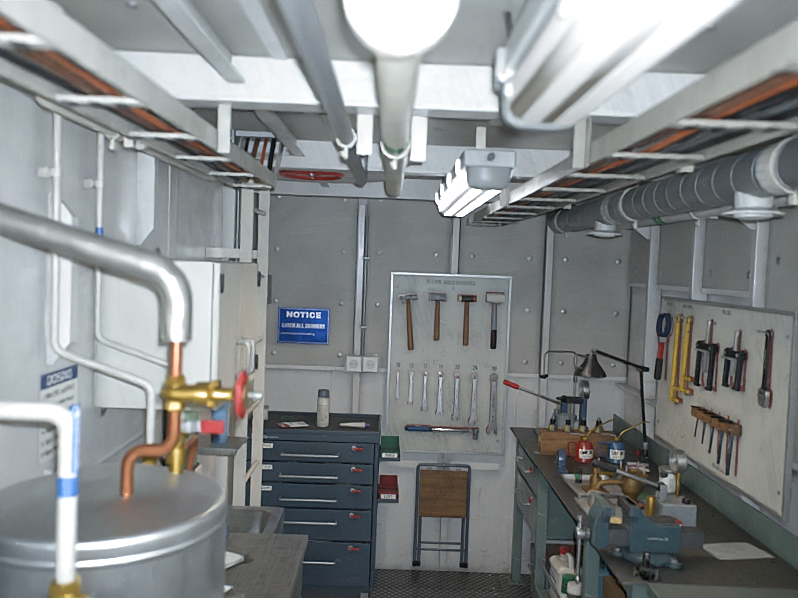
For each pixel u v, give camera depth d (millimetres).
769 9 1216
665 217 3057
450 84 1615
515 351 4313
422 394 4245
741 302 2965
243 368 2245
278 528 2753
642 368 3580
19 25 780
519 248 4286
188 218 2720
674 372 3304
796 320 2381
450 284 4218
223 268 1928
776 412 2478
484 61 1574
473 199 2463
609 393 4359
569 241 4287
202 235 2928
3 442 1469
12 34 837
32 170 1543
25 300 1533
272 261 4278
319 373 4340
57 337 1580
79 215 1779
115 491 1260
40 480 1319
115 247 1217
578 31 732
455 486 4233
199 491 1333
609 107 1620
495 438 4261
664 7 623
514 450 4370
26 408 1056
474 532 4390
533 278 4295
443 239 4280
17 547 1123
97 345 1895
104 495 1241
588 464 3529
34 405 1059
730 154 2675
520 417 4362
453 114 1627
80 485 1282
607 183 2087
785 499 2407
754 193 1834
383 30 741
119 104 1160
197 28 1233
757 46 877
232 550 2337
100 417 1956
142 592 1161
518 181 3735
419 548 4271
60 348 1580
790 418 2395
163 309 1226
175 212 2556
